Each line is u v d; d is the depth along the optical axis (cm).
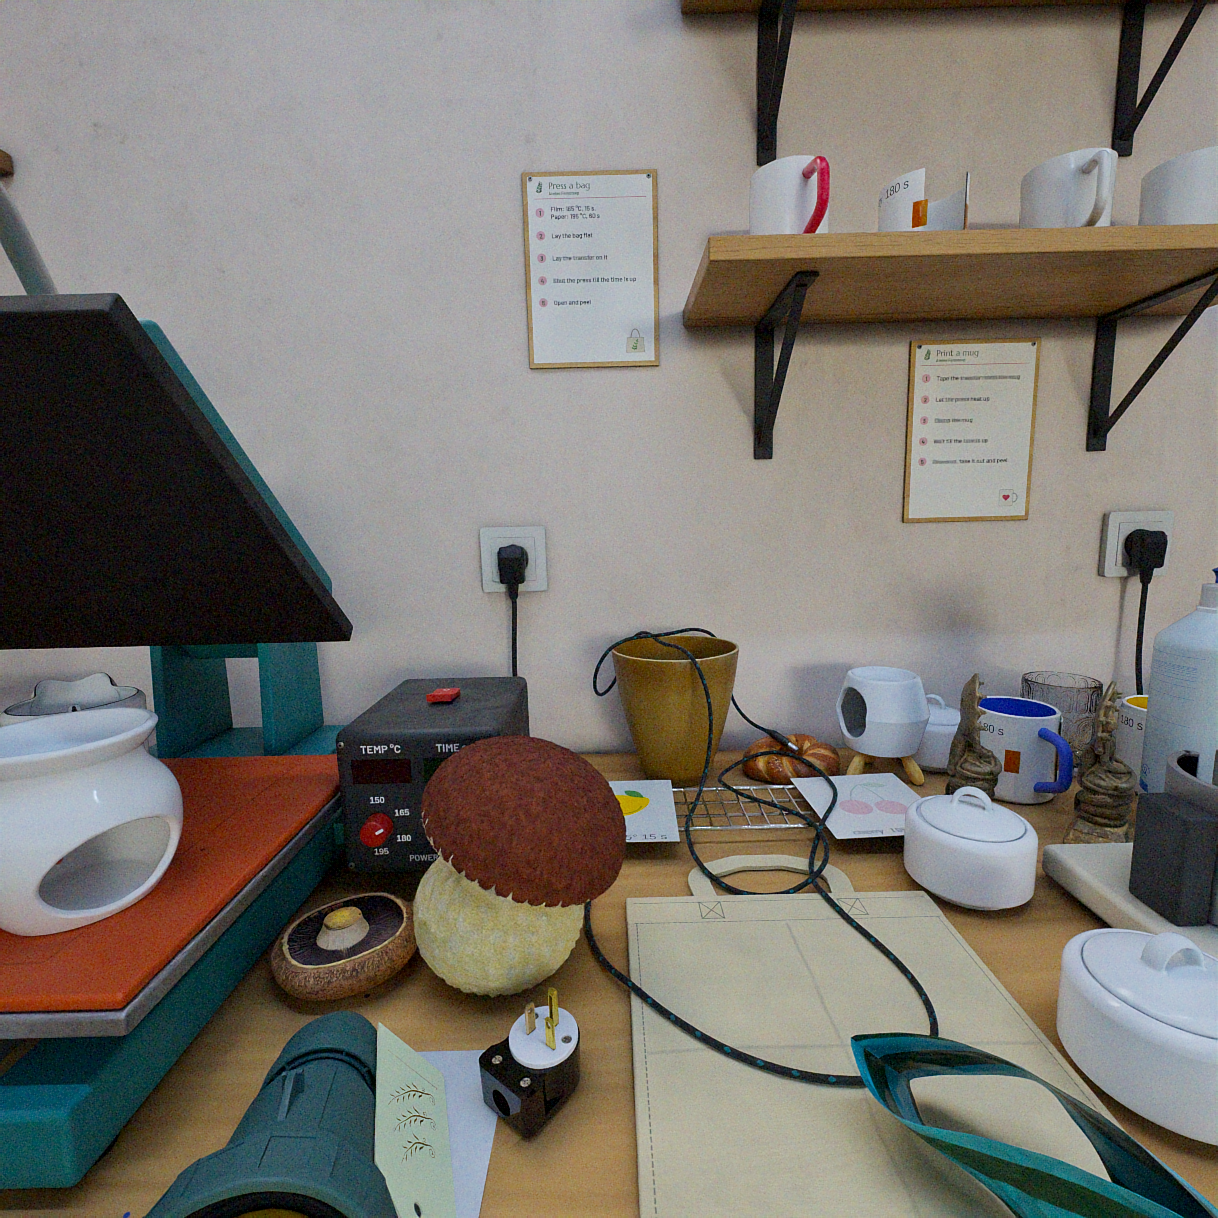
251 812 45.8
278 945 42.1
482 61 72.0
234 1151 21.9
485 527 79.7
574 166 73.6
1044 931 45.7
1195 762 45.8
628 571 80.6
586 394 77.4
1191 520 79.9
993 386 77.0
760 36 71.2
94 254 74.8
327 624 50.7
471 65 72.0
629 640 72.3
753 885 52.2
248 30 71.4
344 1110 26.2
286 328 76.1
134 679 82.5
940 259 57.4
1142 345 76.8
